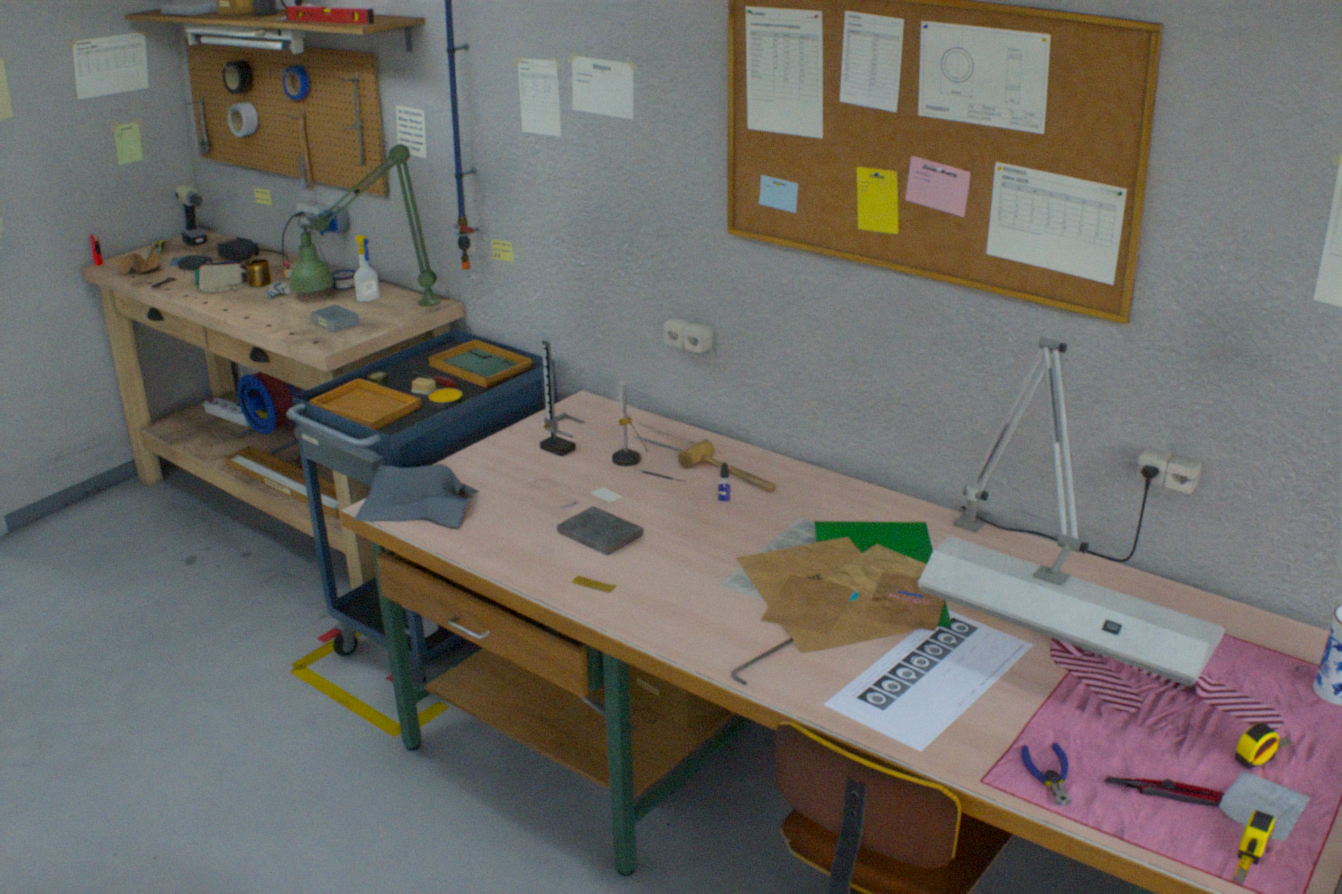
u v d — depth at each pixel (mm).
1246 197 2340
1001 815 2051
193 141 4553
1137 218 2482
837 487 3080
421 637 3432
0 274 4087
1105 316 2604
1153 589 2642
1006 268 2716
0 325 4137
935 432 3000
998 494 2951
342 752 3312
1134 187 2468
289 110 4072
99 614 3886
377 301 3903
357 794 3161
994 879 2874
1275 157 2275
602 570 2747
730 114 3010
